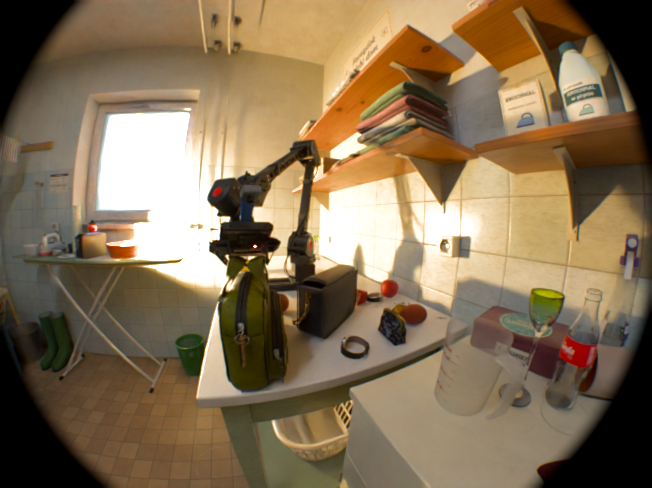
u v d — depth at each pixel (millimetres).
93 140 1082
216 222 1407
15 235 710
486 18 233
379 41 850
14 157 556
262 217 1531
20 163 691
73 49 707
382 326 487
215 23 987
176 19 881
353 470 233
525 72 310
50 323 788
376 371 368
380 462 177
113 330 1115
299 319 460
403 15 659
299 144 792
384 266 918
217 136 1363
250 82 1407
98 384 774
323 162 1033
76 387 658
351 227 1211
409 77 553
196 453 605
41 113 728
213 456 615
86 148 1039
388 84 647
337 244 1390
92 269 1051
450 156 509
